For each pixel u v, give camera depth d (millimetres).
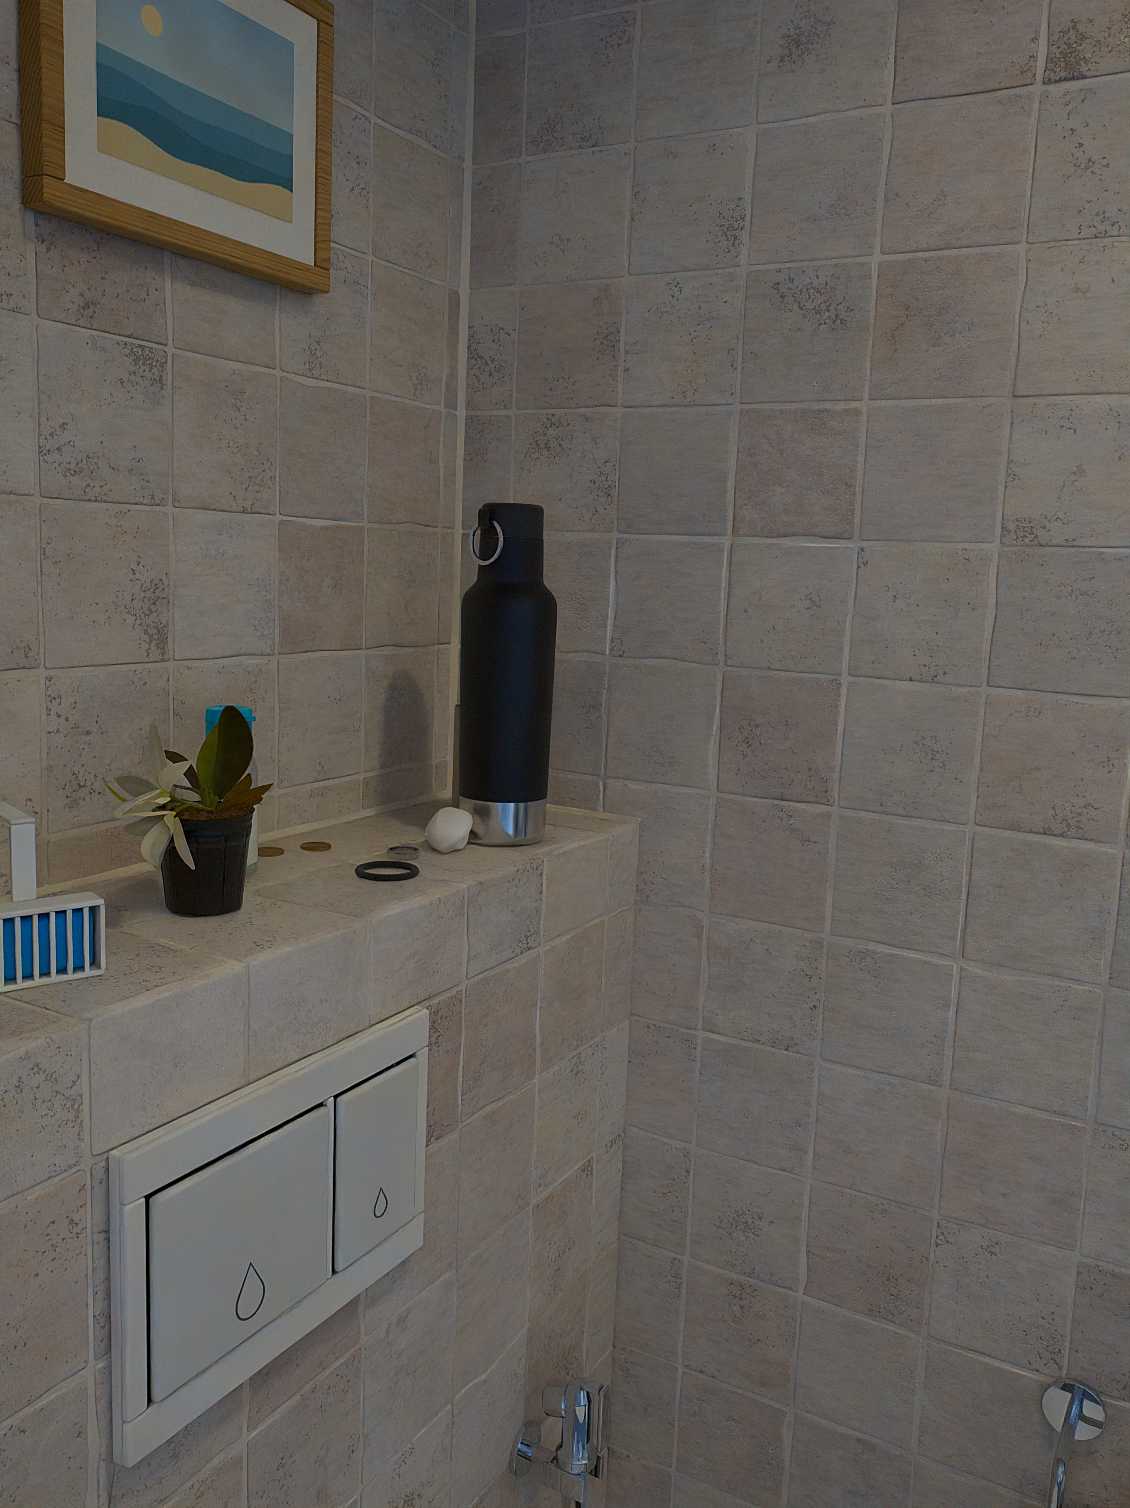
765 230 971
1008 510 906
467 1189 895
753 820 1030
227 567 898
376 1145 762
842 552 969
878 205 929
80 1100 581
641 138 1013
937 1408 1007
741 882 1041
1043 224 874
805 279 960
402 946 792
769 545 997
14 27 709
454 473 1127
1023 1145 951
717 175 985
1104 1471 948
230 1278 660
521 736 954
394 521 1059
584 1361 1104
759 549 1002
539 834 982
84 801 811
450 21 1052
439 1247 869
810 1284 1051
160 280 818
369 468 1023
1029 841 924
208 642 890
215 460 877
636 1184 1124
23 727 764
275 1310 695
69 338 763
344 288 973
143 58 766
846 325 949
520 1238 972
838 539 971
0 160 711
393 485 1053
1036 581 902
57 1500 595
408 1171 796
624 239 1030
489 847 968
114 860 837
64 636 783
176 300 832
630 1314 1142
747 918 1043
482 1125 903
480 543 957
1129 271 851
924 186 910
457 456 1127
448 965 841
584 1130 1050
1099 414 870
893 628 956
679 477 1029
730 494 1010
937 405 923
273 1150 679
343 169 958
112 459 800
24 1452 575
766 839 1026
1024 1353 968
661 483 1037
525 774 961
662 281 1018
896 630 955
